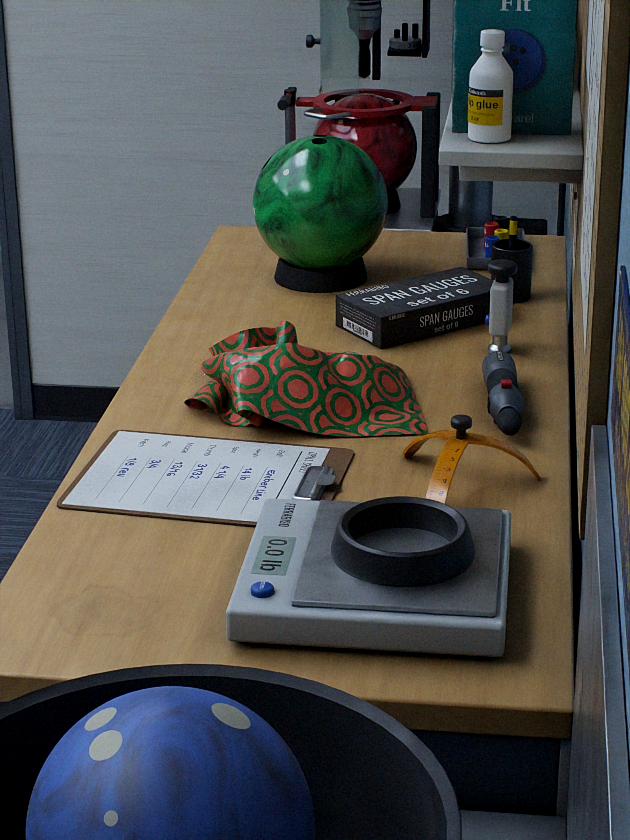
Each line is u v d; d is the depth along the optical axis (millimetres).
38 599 1819
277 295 2706
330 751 1441
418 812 1355
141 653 1716
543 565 1879
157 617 1782
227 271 2818
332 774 1447
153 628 1761
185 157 4182
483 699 1633
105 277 4336
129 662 1701
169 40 4071
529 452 2152
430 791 1328
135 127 4168
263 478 2080
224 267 2837
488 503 2021
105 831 1177
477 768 1659
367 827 1431
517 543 1927
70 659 1707
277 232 2668
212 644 1731
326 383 2231
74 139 4201
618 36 1364
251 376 2205
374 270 2816
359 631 1695
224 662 1699
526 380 2372
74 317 4391
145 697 1254
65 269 4341
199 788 1185
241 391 2190
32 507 4037
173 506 2012
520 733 1632
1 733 1406
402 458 2139
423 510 1839
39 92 4164
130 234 4281
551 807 1666
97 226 4284
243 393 2188
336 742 1434
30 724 1425
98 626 1766
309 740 1451
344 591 1724
